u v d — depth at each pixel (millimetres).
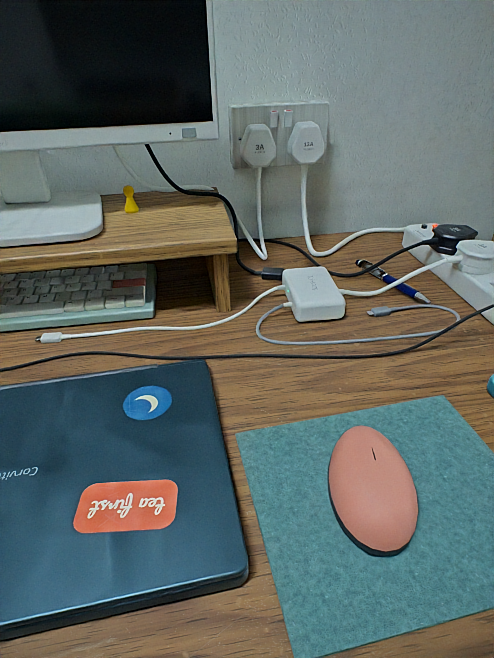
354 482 289
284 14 586
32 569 263
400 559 280
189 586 256
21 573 261
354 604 259
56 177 651
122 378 408
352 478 292
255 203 725
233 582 264
